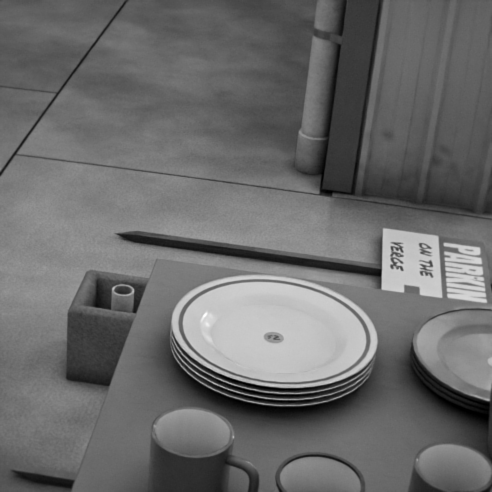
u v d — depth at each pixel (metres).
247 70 4.548
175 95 4.243
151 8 5.141
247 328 1.446
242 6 5.293
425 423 1.359
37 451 2.417
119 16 5.000
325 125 3.694
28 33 4.707
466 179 3.611
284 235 3.375
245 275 1.529
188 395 1.363
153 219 3.381
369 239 3.405
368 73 3.485
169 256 3.201
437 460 1.180
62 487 2.326
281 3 5.397
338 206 3.575
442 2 3.359
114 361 2.614
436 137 3.553
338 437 1.320
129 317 2.563
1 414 2.513
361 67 3.450
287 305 1.500
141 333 1.468
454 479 1.190
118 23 4.915
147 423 1.308
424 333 1.475
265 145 3.924
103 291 2.718
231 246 3.235
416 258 3.271
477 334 1.508
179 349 1.378
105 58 4.520
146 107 4.117
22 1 5.081
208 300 1.474
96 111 4.044
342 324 1.458
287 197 3.594
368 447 1.309
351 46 3.423
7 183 3.493
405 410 1.378
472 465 1.172
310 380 1.339
